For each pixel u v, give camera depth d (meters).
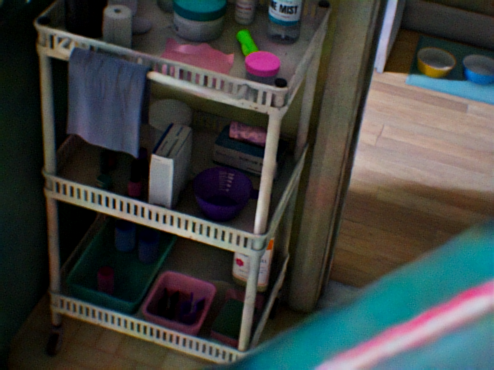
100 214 2.033
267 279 1.945
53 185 1.662
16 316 1.824
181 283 1.928
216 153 1.784
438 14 3.155
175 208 1.686
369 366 0.295
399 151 2.649
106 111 1.452
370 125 2.736
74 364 1.927
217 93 1.384
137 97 1.423
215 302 1.928
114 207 1.671
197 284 1.916
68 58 1.484
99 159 1.774
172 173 1.603
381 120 2.763
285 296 2.104
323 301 2.141
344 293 2.169
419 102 2.865
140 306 1.888
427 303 0.285
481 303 0.266
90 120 1.470
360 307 0.316
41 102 1.669
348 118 1.778
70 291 1.884
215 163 1.800
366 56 1.707
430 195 2.504
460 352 0.269
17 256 1.750
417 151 2.659
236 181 1.711
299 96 1.796
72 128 1.506
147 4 1.653
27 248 1.786
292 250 2.035
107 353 1.959
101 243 2.003
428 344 0.278
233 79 1.408
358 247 2.308
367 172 2.554
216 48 1.560
